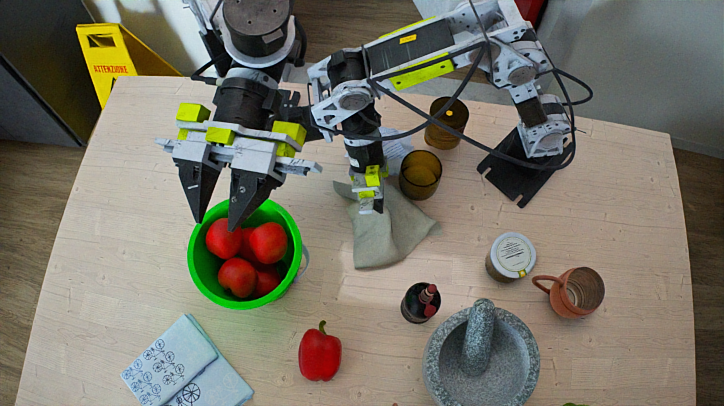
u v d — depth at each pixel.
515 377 0.672
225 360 0.756
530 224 0.864
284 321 0.795
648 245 0.842
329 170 0.914
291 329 0.789
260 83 0.444
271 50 0.392
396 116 0.964
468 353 0.666
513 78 0.590
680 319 0.776
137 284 0.820
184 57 1.800
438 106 0.832
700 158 1.781
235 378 0.744
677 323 0.773
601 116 1.739
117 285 0.819
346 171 0.913
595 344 0.767
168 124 0.965
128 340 0.776
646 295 0.800
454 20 0.566
